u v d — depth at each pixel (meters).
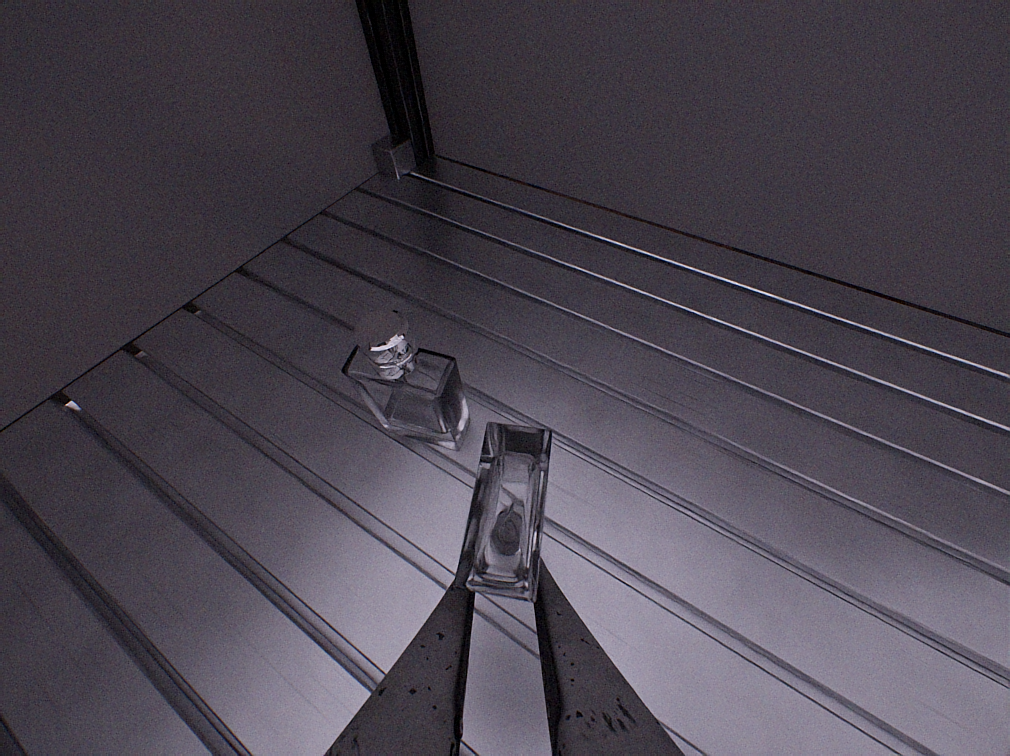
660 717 0.189
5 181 0.236
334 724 0.189
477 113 0.433
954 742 0.183
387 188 0.466
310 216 0.430
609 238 0.405
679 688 0.195
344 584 0.224
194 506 0.251
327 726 0.189
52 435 0.281
